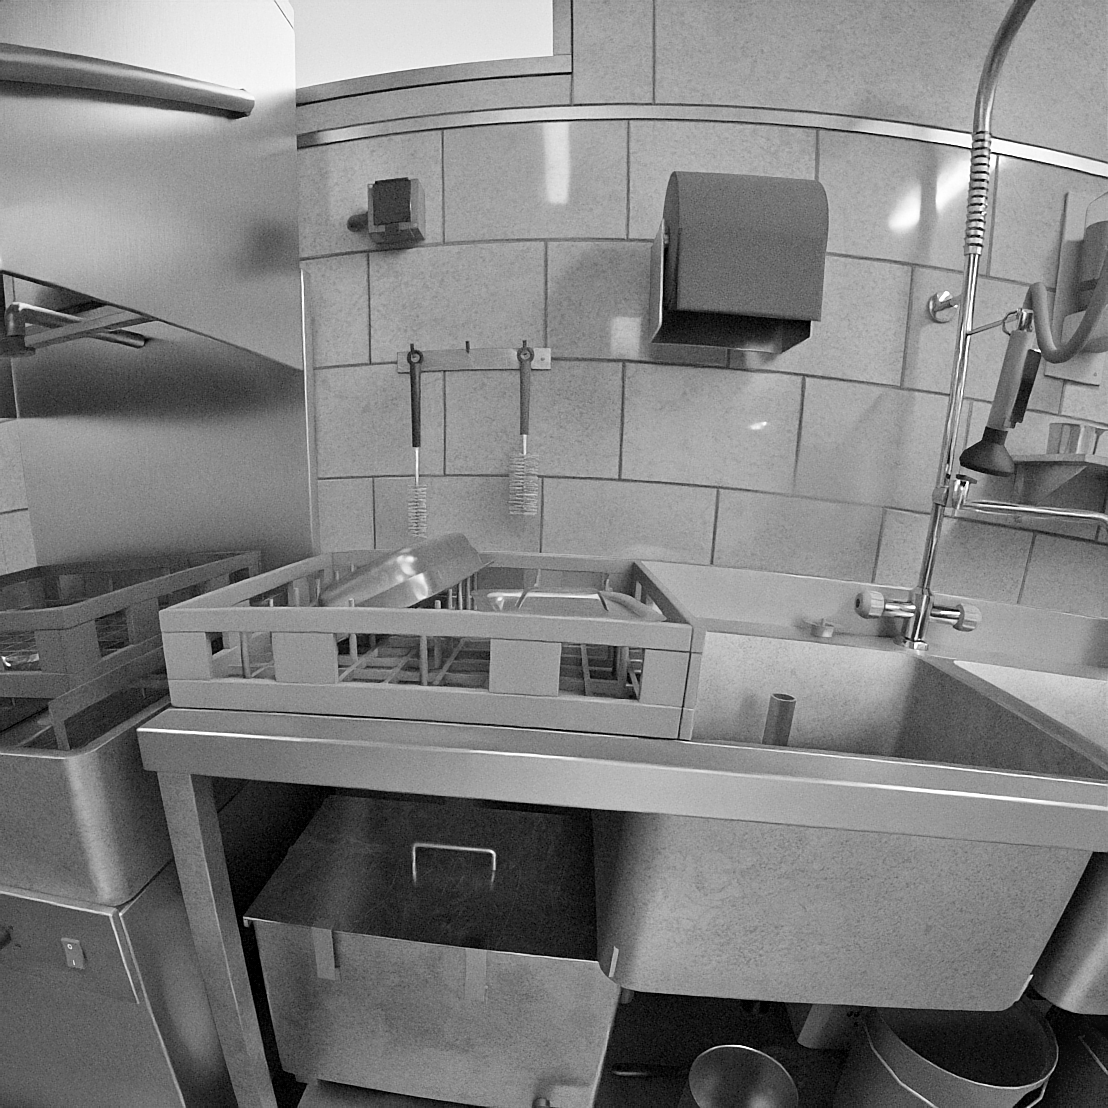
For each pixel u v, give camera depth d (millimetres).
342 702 598
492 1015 850
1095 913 534
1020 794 442
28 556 1302
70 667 646
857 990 613
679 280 698
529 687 556
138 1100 823
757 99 690
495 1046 876
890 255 748
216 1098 892
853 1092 832
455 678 677
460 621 543
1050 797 436
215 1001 757
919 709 865
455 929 833
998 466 677
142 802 685
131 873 673
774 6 616
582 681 652
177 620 596
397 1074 946
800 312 679
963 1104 669
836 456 908
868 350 821
